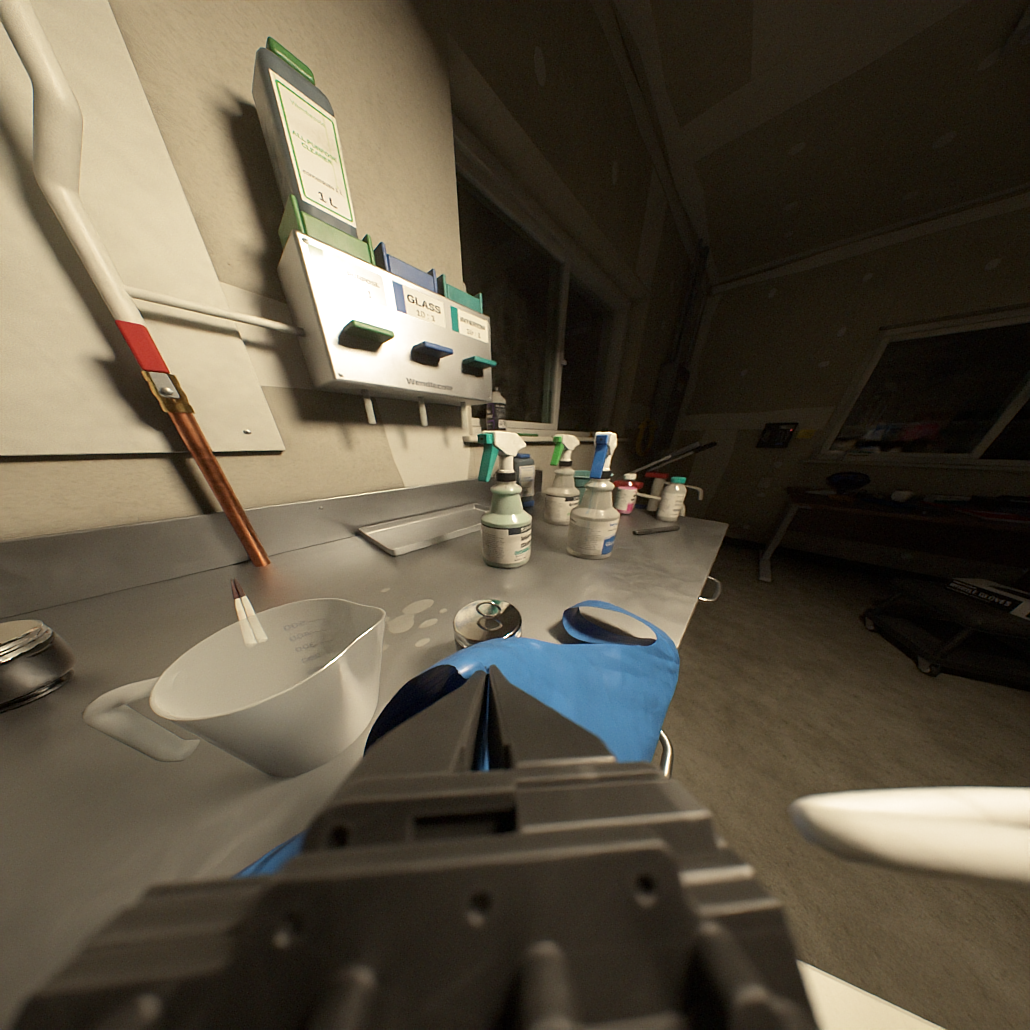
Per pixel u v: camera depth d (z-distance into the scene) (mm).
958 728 848
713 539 595
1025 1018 422
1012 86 813
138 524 376
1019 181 1109
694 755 772
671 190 1129
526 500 849
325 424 509
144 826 151
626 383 1492
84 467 339
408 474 666
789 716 882
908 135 944
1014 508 1225
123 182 292
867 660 1109
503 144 633
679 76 794
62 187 252
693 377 2106
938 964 465
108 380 323
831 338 1609
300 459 498
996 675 952
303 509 514
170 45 296
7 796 164
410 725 63
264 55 284
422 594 379
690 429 2236
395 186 473
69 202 257
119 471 359
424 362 485
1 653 200
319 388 463
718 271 1710
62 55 253
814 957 471
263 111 312
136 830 150
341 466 552
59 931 119
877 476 1671
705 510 2366
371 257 393
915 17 681
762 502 2087
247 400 413
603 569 455
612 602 362
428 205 518
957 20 686
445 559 489
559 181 723
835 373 1644
